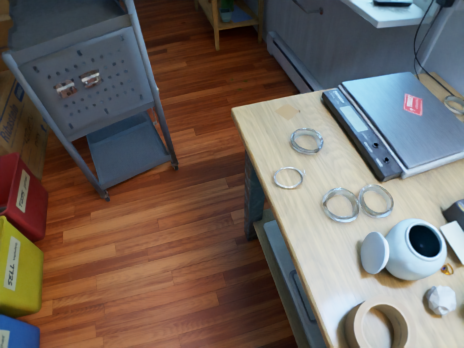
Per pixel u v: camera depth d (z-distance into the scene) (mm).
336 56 1421
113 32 831
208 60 2181
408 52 949
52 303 1149
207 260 1264
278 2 1876
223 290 1184
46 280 1210
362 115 677
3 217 1037
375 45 1110
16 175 1187
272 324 1094
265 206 1415
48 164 1621
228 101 1879
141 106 1114
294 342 1048
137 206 1435
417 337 415
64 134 1003
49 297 1164
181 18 2667
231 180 1511
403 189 585
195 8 2719
